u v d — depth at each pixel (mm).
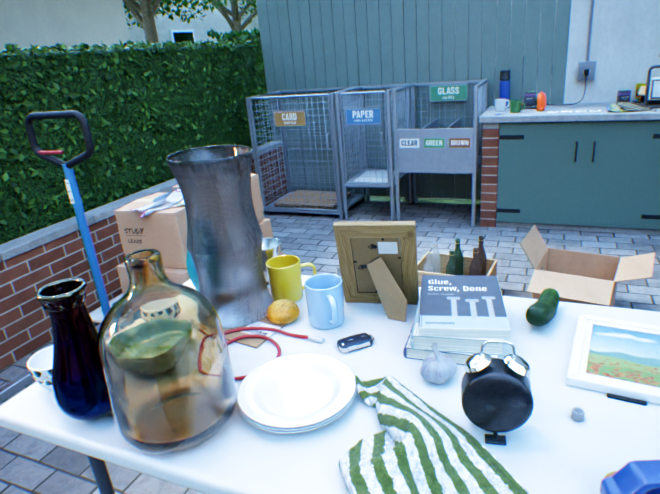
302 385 870
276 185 4251
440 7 3778
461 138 3513
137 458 764
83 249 2771
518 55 3695
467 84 3863
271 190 4293
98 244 2863
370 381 881
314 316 1062
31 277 2498
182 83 3628
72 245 2704
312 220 4167
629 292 2614
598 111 3207
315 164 4669
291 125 3980
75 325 787
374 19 3990
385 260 1081
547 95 3718
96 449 796
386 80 4136
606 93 3557
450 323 914
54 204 2762
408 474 655
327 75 4310
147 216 2134
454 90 3916
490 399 705
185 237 2143
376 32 4021
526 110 3499
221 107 4083
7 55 2469
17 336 2451
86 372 797
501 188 3544
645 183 3182
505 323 899
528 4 3547
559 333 983
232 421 821
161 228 2130
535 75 3697
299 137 4630
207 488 714
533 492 646
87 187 2930
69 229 2666
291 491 679
